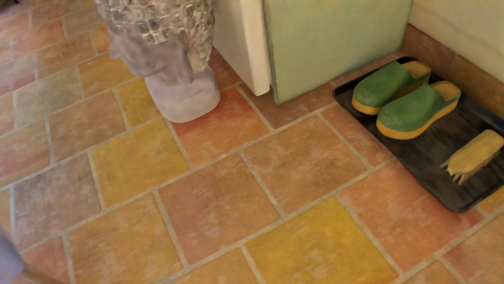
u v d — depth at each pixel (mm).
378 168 877
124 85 1221
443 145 890
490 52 867
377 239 756
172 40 862
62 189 952
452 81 1018
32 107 1212
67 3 1752
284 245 776
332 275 718
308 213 820
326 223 797
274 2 795
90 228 860
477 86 941
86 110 1160
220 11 961
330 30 944
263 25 876
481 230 735
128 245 818
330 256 746
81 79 1282
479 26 862
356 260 732
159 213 867
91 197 922
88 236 846
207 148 986
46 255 822
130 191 921
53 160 1030
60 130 1111
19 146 1087
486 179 809
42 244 843
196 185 909
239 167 931
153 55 880
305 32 906
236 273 747
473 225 745
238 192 881
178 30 817
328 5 877
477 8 843
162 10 756
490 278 668
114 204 900
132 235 835
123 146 1030
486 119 923
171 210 869
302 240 778
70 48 1443
